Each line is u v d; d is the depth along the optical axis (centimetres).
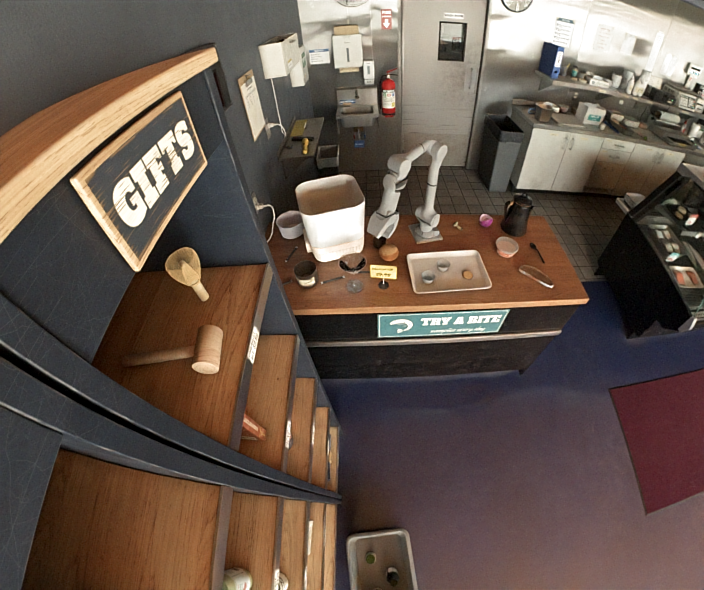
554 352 203.3
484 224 153.9
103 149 18.4
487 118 298.1
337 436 158.8
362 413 189.4
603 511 132.1
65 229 16.4
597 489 141.0
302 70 207.2
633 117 276.0
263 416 69.8
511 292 129.7
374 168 368.3
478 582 121.2
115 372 47.6
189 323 53.8
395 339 153.7
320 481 113.7
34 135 18.1
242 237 56.4
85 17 39.0
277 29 170.3
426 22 236.1
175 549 30.3
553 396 183.2
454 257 144.3
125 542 30.1
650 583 98.6
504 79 270.7
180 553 30.0
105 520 31.7
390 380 202.3
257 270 61.0
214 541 31.2
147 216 24.1
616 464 147.7
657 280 168.8
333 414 144.0
